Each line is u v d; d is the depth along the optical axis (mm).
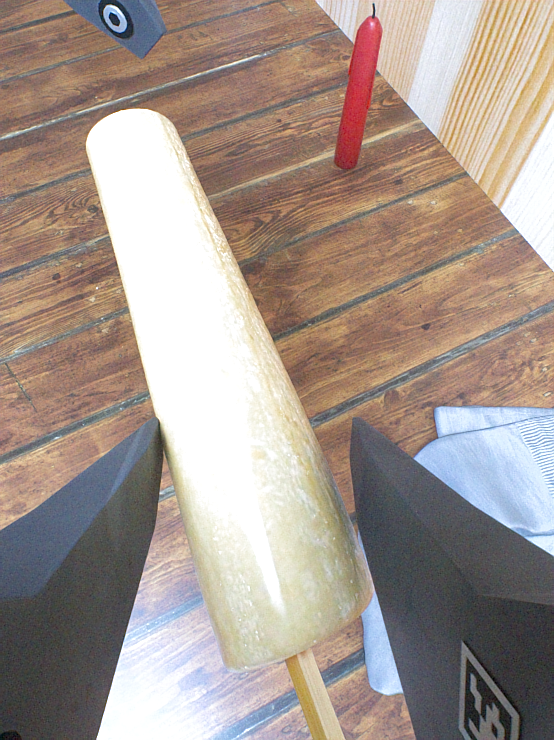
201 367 116
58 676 78
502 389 430
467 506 91
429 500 92
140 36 123
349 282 467
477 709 72
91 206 491
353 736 332
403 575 95
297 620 103
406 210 501
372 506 108
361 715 336
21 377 421
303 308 455
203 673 343
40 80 556
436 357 440
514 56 425
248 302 127
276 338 443
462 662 75
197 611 358
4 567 75
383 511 102
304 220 493
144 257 125
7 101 542
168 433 119
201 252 125
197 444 113
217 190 504
